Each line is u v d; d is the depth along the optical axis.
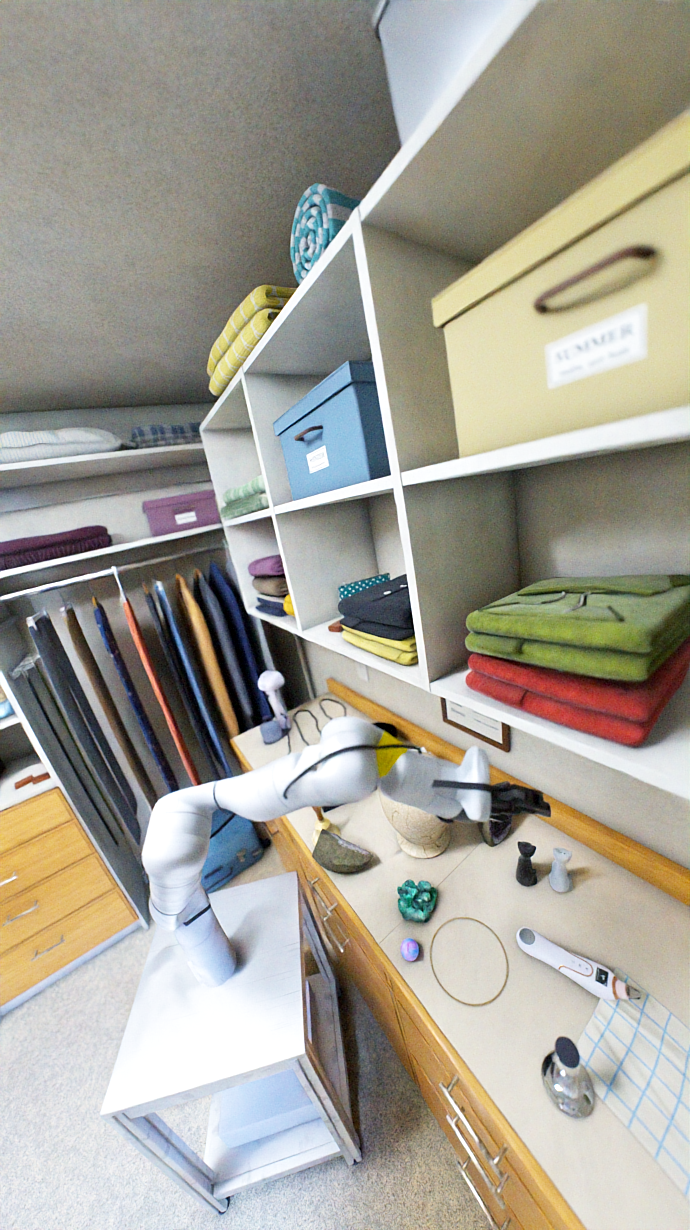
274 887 1.008
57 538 1.255
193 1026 0.711
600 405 0.312
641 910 0.635
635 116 0.329
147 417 1.642
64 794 1.312
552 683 0.459
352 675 1.558
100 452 1.303
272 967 0.805
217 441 1.274
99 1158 0.914
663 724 0.412
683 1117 0.401
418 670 0.680
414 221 0.440
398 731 1.330
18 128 0.455
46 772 1.331
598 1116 0.419
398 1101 0.952
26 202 0.562
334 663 1.670
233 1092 0.875
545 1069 0.468
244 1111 0.838
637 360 0.279
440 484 0.575
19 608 1.460
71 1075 1.098
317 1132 0.839
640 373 0.281
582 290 0.292
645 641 0.345
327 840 0.842
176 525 1.523
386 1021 0.921
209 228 0.714
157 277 0.825
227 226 0.719
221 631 1.479
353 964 1.028
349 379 0.559
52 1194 0.858
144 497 1.691
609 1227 0.343
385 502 1.034
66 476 1.410
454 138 0.331
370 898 0.770
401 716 1.336
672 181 0.226
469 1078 0.477
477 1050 0.504
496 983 0.580
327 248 0.487
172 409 1.700
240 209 0.682
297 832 0.987
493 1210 0.683
